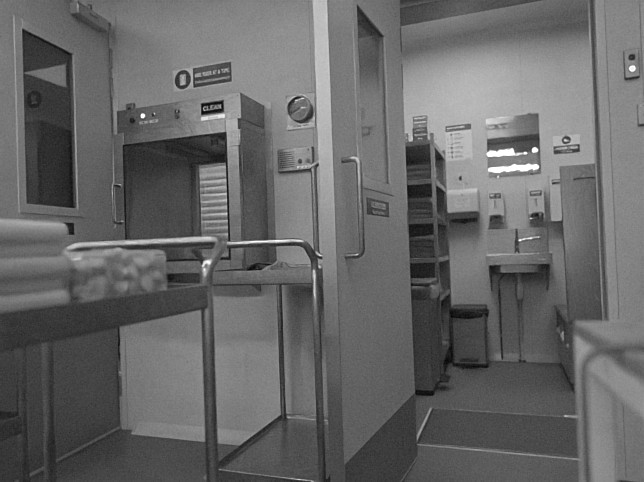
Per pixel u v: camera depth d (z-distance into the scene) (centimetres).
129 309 83.3
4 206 216.3
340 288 156.7
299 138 248.9
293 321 249.5
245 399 258.1
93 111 272.0
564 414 281.6
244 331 258.5
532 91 413.5
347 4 171.8
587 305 317.5
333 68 158.6
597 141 209.8
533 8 388.9
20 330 64.7
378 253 190.6
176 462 235.4
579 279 320.5
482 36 426.3
